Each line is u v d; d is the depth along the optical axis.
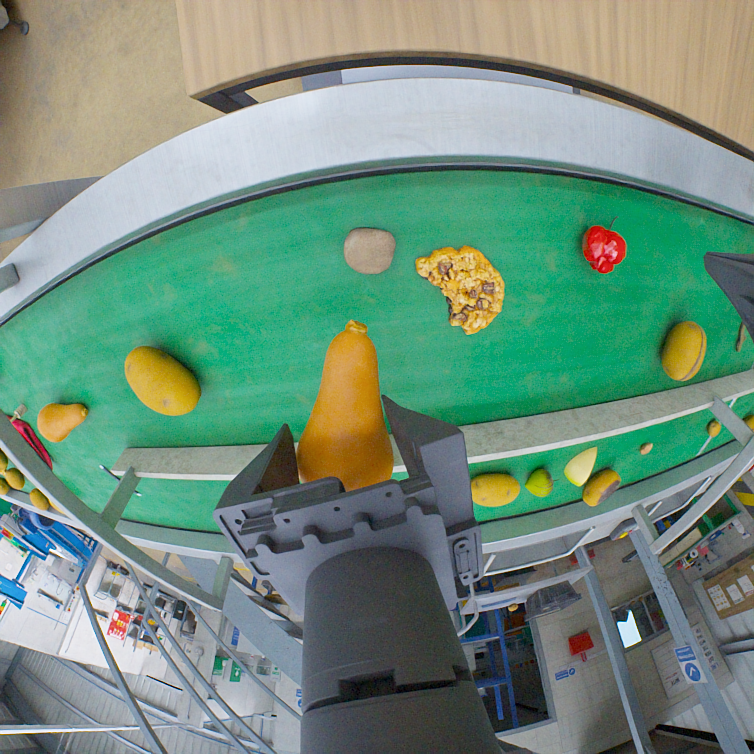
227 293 0.257
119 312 0.261
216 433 0.371
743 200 0.114
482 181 0.198
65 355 0.292
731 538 1.368
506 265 0.240
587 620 2.077
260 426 0.361
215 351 0.295
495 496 0.386
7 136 0.465
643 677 1.267
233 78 0.148
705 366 0.299
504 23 0.112
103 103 0.541
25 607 2.963
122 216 0.162
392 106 0.133
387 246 0.212
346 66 0.166
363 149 0.151
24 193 0.119
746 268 0.074
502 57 0.135
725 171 0.106
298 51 0.138
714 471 0.445
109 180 0.143
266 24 0.119
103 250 0.192
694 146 0.105
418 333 0.284
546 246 0.226
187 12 0.098
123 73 0.489
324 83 0.553
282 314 0.272
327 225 0.224
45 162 0.608
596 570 2.520
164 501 0.504
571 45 0.112
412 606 0.076
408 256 0.240
